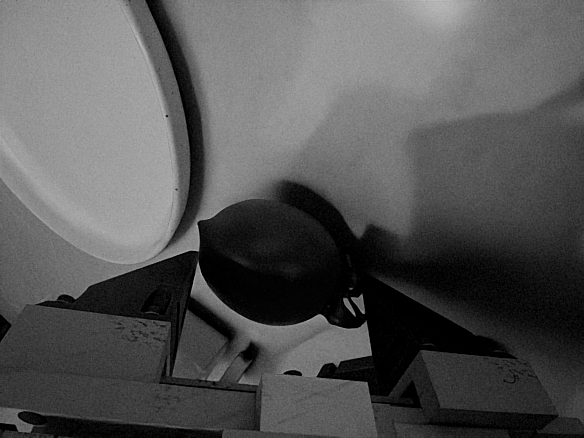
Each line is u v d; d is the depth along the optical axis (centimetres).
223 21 16.2
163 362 10.9
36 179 33.0
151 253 25.5
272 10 14.9
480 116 13.1
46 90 24.7
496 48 11.8
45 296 54.9
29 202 33.1
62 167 29.2
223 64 17.4
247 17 15.6
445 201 15.5
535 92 11.9
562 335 15.9
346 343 23.8
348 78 14.8
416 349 12.6
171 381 11.3
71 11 19.6
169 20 17.7
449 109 13.5
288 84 16.3
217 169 21.4
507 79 12.1
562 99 11.6
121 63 19.7
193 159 22.0
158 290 13.3
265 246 14.7
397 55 13.4
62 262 43.1
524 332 16.8
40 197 33.5
